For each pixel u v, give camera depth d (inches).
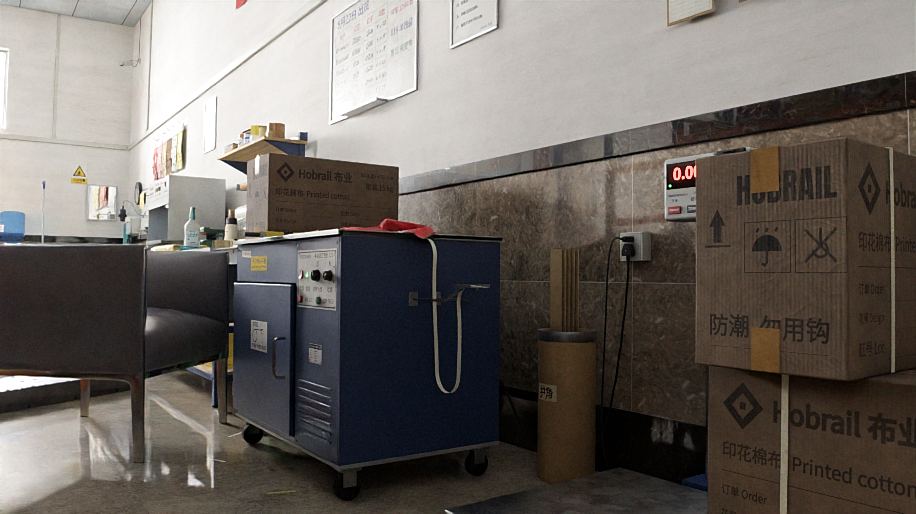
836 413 41.52
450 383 82.50
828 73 66.53
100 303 90.12
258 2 200.89
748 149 67.36
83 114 345.67
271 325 89.35
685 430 78.10
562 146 95.12
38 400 125.74
